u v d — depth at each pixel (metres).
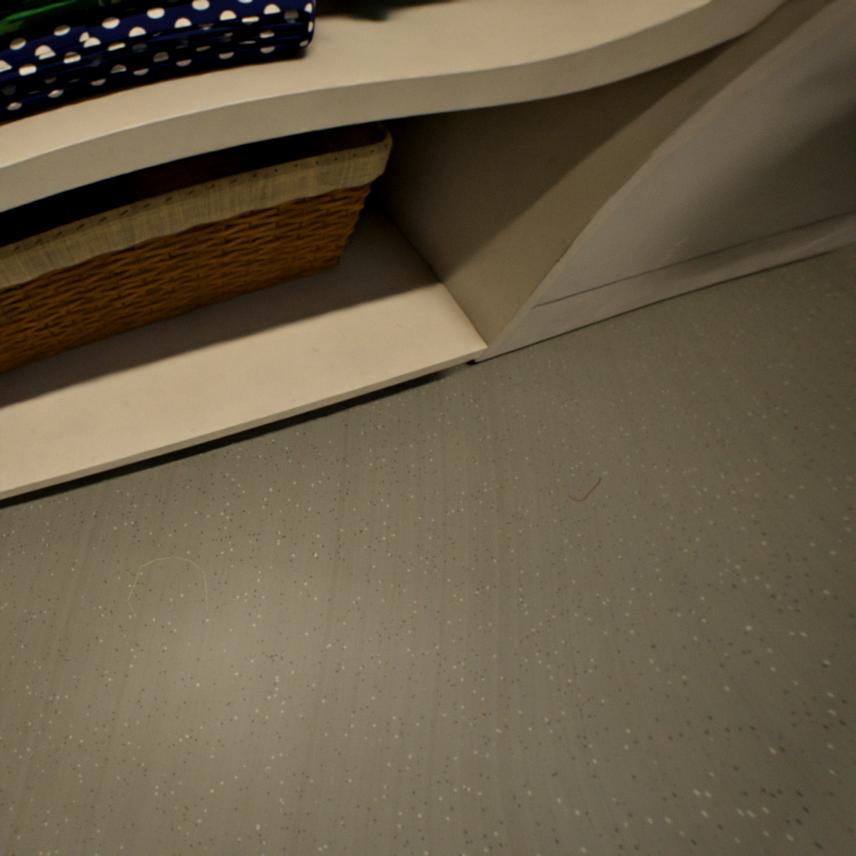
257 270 0.381
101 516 0.435
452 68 0.135
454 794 0.277
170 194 0.269
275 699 0.335
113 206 0.495
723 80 0.159
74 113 0.142
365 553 0.386
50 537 0.430
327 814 0.283
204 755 0.319
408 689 0.323
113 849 0.286
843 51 0.190
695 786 0.268
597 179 0.207
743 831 0.260
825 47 0.184
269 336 0.387
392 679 0.329
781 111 0.212
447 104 0.146
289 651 0.354
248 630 0.367
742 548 0.331
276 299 0.406
